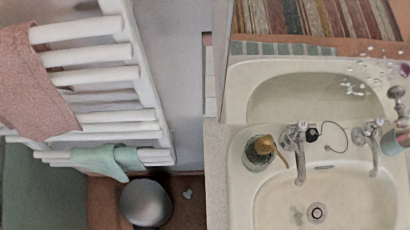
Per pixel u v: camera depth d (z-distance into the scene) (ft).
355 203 3.084
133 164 3.272
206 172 2.811
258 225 2.993
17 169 3.208
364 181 3.078
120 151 3.013
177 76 2.293
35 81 1.451
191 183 5.629
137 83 1.798
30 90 1.555
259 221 3.013
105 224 5.391
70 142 3.720
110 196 5.548
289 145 2.772
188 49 1.963
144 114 2.103
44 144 3.144
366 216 3.015
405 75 1.109
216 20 1.319
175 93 2.562
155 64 2.117
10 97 1.523
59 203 4.315
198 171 5.453
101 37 1.774
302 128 2.412
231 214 2.658
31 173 3.550
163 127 2.539
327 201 3.110
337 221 3.041
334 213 3.069
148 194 4.570
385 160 2.783
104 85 2.360
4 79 1.388
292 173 2.974
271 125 2.889
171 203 5.261
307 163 2.784
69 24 1.168
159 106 2.228
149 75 1.800
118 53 1.364
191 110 2.915
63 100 1.695
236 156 2.806
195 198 5.548
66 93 2.442
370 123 2.451
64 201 4.509
